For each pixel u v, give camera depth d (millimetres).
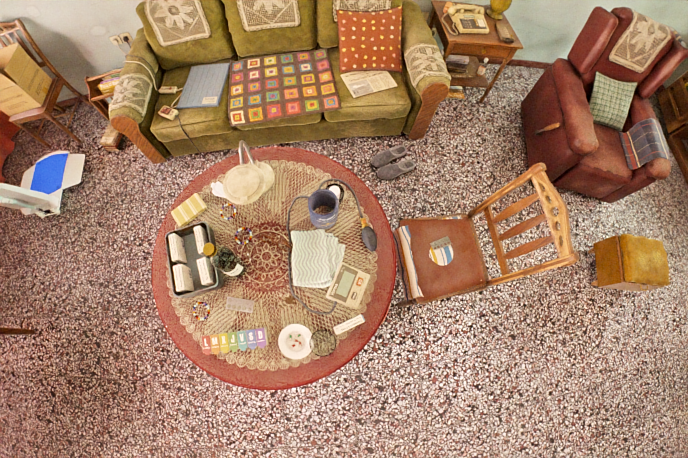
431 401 1534
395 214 1891
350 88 1661
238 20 1500
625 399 1494
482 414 1504
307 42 1692
